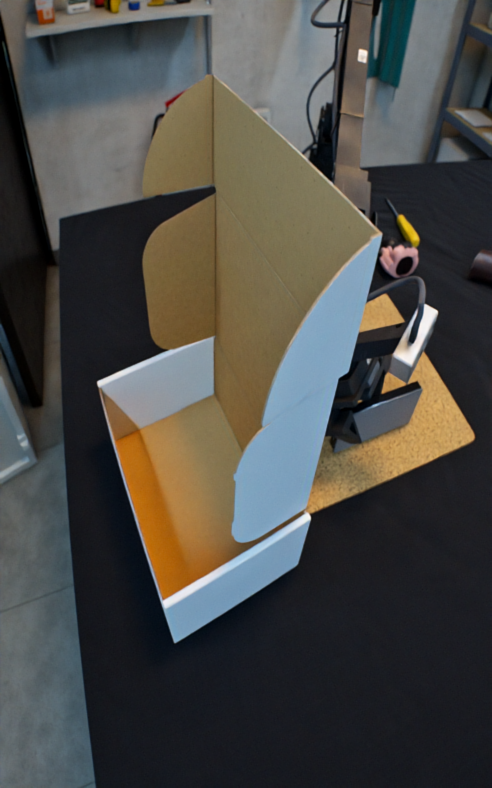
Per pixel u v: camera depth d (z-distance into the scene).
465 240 1.021
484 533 0.586
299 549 0.518
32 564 1.247
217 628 0.503
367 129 2.322
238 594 0.498
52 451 1.475
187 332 0.585
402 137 2.448
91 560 0.538
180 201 1.023
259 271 0.430
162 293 0.526
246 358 0.527
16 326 1.346
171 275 0.518
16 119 1.648
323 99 2.108
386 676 0.479
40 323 1.724
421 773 0.421
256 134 0.362
